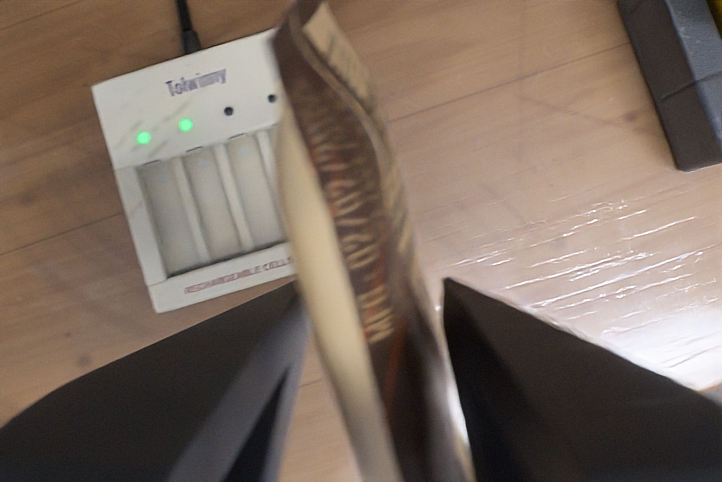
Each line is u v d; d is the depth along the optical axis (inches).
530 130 15.65
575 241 15.58
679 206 15.57
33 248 15.70
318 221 4.20
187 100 14.63
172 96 14.63
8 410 15.61
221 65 14.64
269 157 14.84
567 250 15.58
